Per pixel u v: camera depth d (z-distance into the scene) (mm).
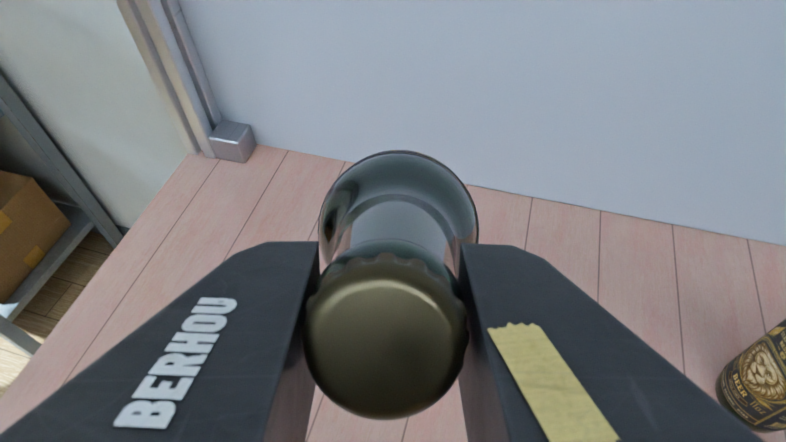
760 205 503
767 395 376
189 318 74
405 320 71
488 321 75
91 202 1261
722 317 484
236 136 601
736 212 518
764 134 443
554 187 561
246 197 587
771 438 415
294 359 74
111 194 1254
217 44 534
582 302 81
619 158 506
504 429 59
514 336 72
